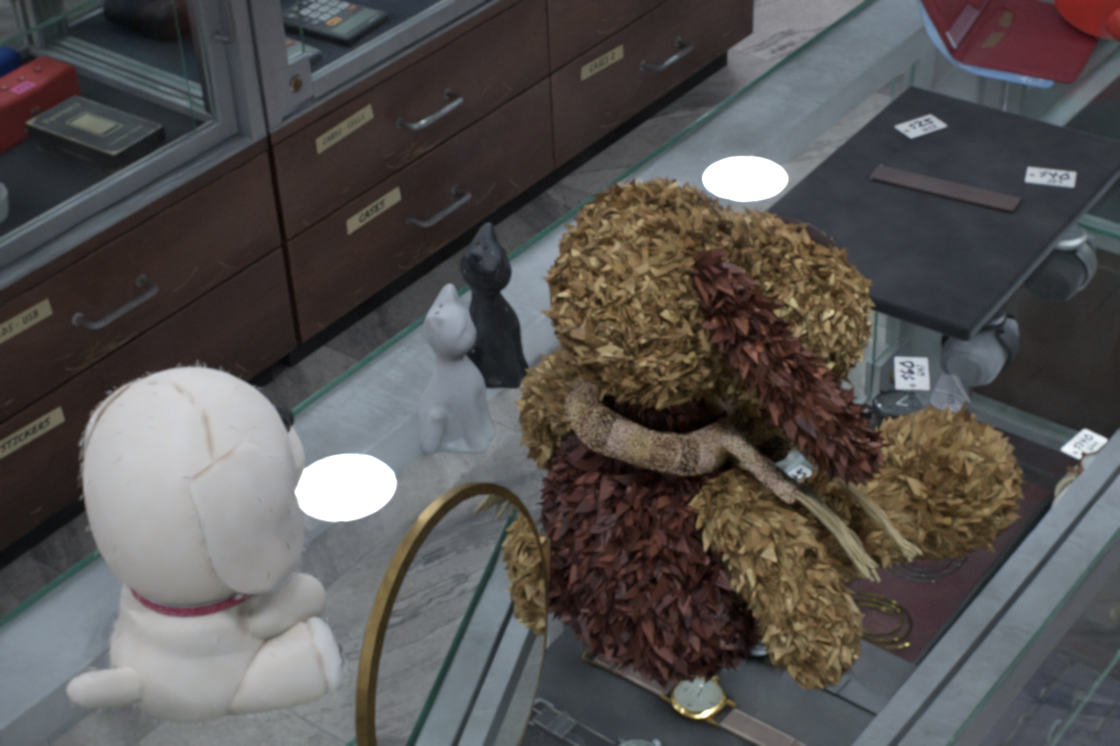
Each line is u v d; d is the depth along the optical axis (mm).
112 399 996
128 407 967
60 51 2844
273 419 989
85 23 2936
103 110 2623
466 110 2996
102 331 2522
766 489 993
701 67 3528
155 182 2543
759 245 993
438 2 2961
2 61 2711
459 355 1190
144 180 2525
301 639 1035
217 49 2550
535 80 3118
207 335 2690
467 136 3022
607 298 947
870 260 1374
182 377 978
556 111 3197
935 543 1089
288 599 1030
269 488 967
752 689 1358
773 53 3734
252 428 970
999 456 1071
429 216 3013
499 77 3036
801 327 981
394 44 2806
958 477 1065
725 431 992
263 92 2616
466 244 3205
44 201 2518
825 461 962
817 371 945
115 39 2902
